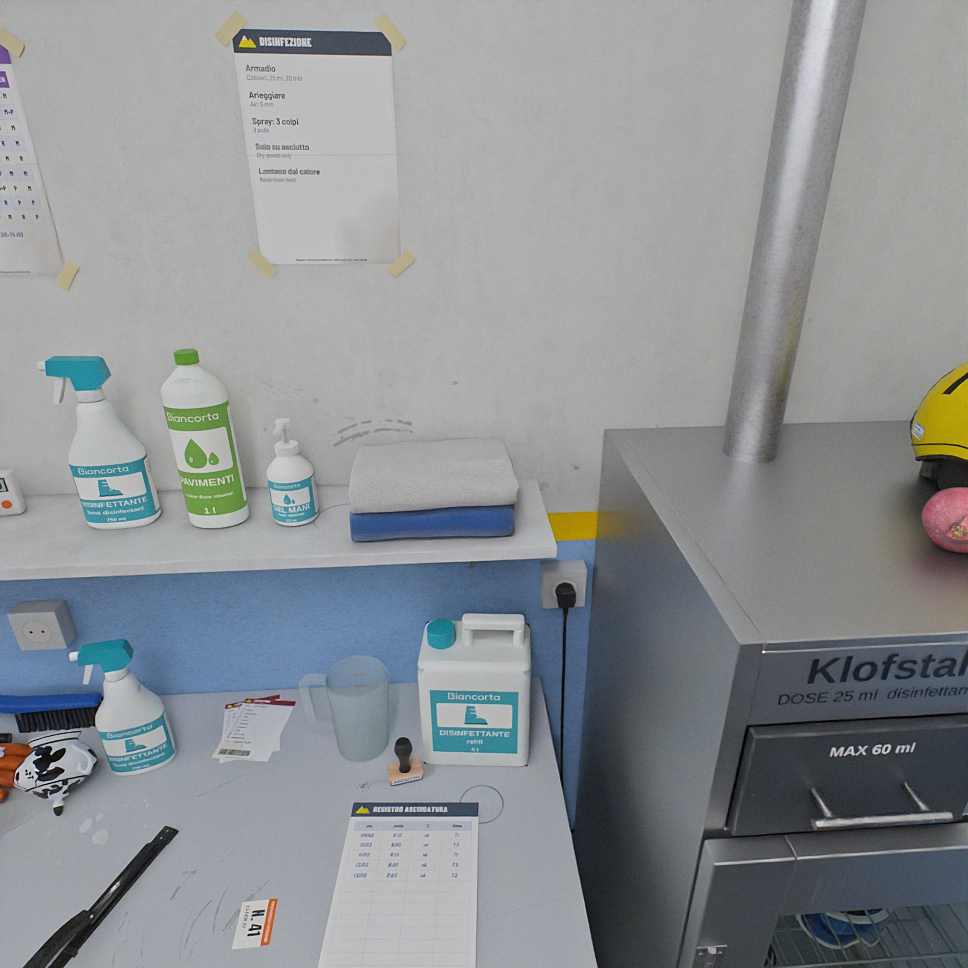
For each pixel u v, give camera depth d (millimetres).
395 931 909
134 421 1085
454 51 892
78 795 1117
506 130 937
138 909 943
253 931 914
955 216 1029
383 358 1066
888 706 656
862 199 1009
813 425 1120
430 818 1068
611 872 1171
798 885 714
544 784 1130
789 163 815
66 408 1068
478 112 925
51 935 912
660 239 1015
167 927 920
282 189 950
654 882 908
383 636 1307
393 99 910
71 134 904
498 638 1130
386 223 978
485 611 1297
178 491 1133
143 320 1016
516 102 922
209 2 851
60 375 918
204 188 943
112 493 985
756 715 649
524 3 873
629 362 1096
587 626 1329
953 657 633
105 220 953
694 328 1078
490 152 947
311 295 1017
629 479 964
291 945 898
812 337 1098
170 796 1113
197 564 932
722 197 994
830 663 625
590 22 887
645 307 1058
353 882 972
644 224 1004
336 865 1001
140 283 993
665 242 1017
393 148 936
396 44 882
